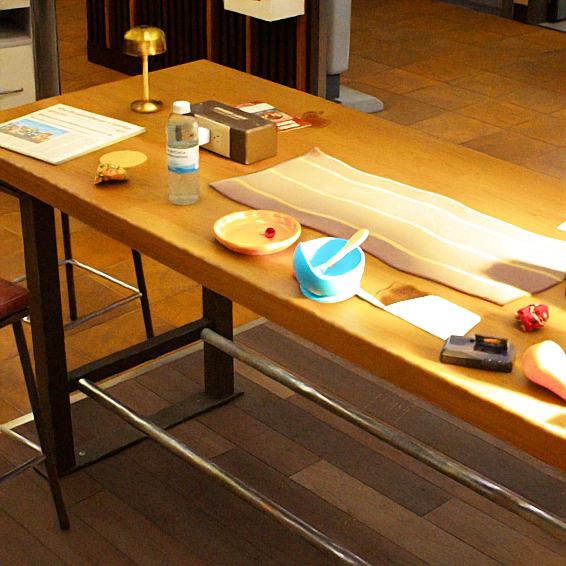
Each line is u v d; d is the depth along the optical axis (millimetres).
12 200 4904
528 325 2039
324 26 5370
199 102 3083
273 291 2175
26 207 2942
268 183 2607
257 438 3427
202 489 3213
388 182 2614
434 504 3160
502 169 2697
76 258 4434
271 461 3330
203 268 2301
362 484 3238
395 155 2765
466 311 2106
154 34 2931
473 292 2168
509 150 5436
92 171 2670
